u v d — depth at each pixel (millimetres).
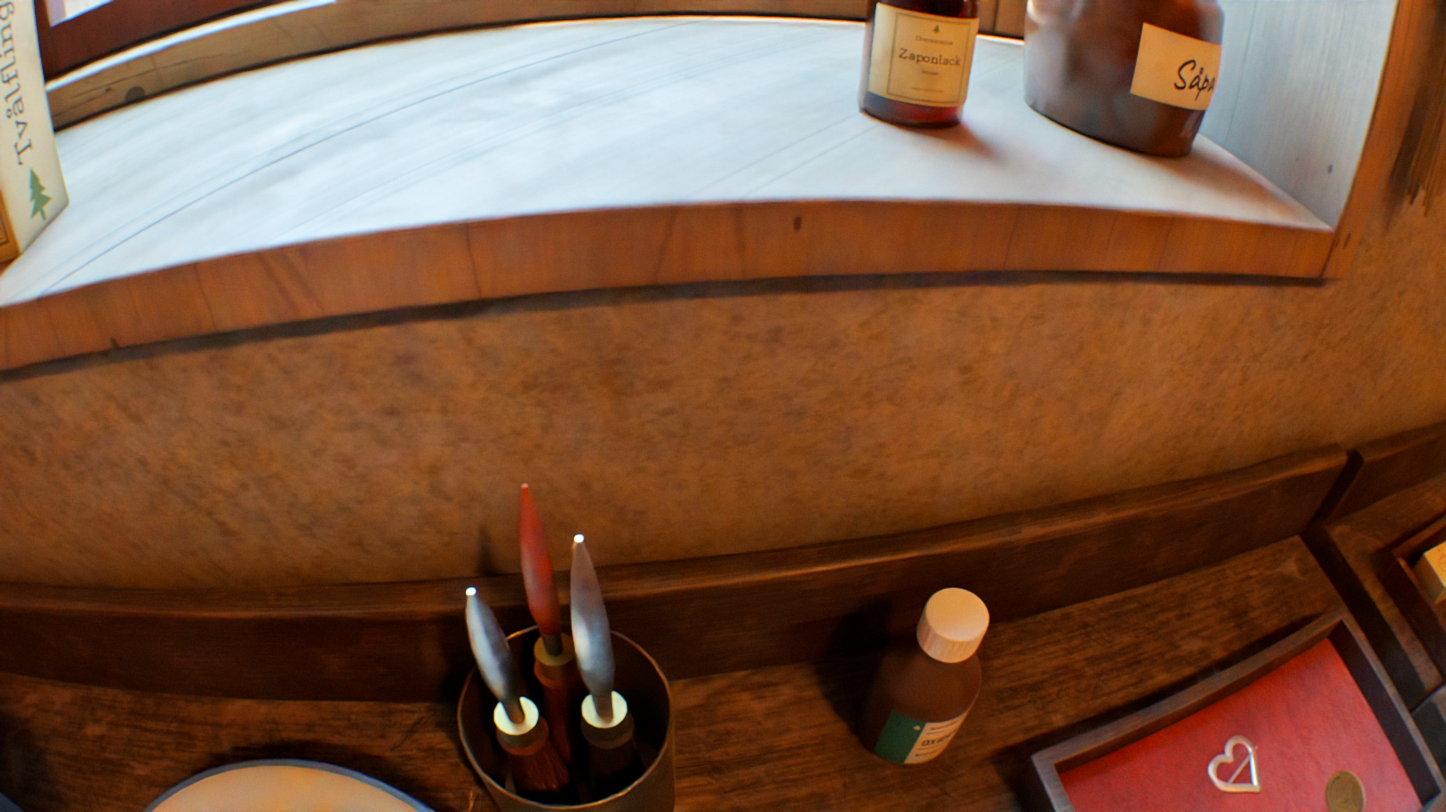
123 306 198
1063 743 307
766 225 237
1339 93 263
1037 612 397
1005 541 345
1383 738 296
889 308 282
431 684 330
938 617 286
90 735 275
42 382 214
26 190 208
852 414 312
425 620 299
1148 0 268
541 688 313
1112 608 405
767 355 285
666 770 264
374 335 245
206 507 274
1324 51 265
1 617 250
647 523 329
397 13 428
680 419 296
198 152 282
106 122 366
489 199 226
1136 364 330
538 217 220
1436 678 331
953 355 303
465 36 431
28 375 210
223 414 249
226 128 308
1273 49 302
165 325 208
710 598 322
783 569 325
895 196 241
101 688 301
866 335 288
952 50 276
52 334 193
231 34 398
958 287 282
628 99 310
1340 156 274
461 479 293
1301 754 301
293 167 255
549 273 233
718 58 375
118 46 415
